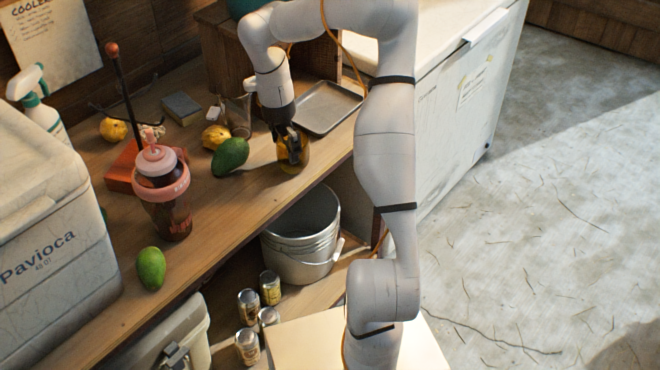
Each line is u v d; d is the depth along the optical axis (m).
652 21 2.988
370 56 1.658
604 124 2.792
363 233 2.156
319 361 1.092
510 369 1.904
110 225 1.278
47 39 1.330
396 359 0.955
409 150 0.839
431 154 2.042
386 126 0.828
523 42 3.308
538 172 2.559
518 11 2.075
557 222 2.353
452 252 2.245
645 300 2.092
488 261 2.215
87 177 0.935
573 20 3.255
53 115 1.235
